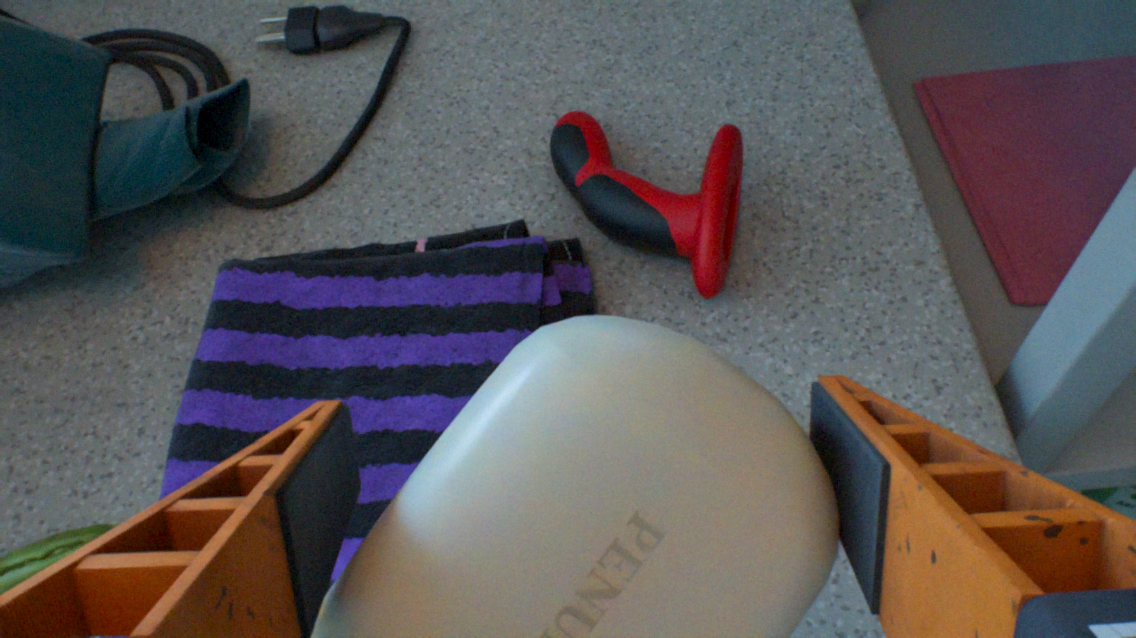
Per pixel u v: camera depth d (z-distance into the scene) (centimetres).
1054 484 9.3
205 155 46.4
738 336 41.9
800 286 43.2
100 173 43.9
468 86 52.9
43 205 40.7
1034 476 9.5
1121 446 45.7
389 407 37.6
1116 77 59.4
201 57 55.8
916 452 11.2
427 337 39.4
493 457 11.4
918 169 57.1
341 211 48.2
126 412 42.2
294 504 10.8
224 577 8.9
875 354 40.8
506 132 50.5
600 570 11.2
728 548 11.3
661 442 11.2
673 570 11.3
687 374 11.4
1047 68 60.4
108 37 57.8
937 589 9.1
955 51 62.9
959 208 55.1
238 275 40.8
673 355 11.5
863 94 50.1
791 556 11.5
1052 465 45.5
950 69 62.0
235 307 40.0
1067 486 46.7
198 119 51.2
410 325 39.8
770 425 11.5
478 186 48.4
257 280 40.8
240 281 40.6
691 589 11.3
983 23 64.3
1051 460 43.1
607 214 43.3
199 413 37.3
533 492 11.2
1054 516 8.7
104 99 54.9
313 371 38.9
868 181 46.5
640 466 11.2
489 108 51.7
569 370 11.3
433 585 11.3
